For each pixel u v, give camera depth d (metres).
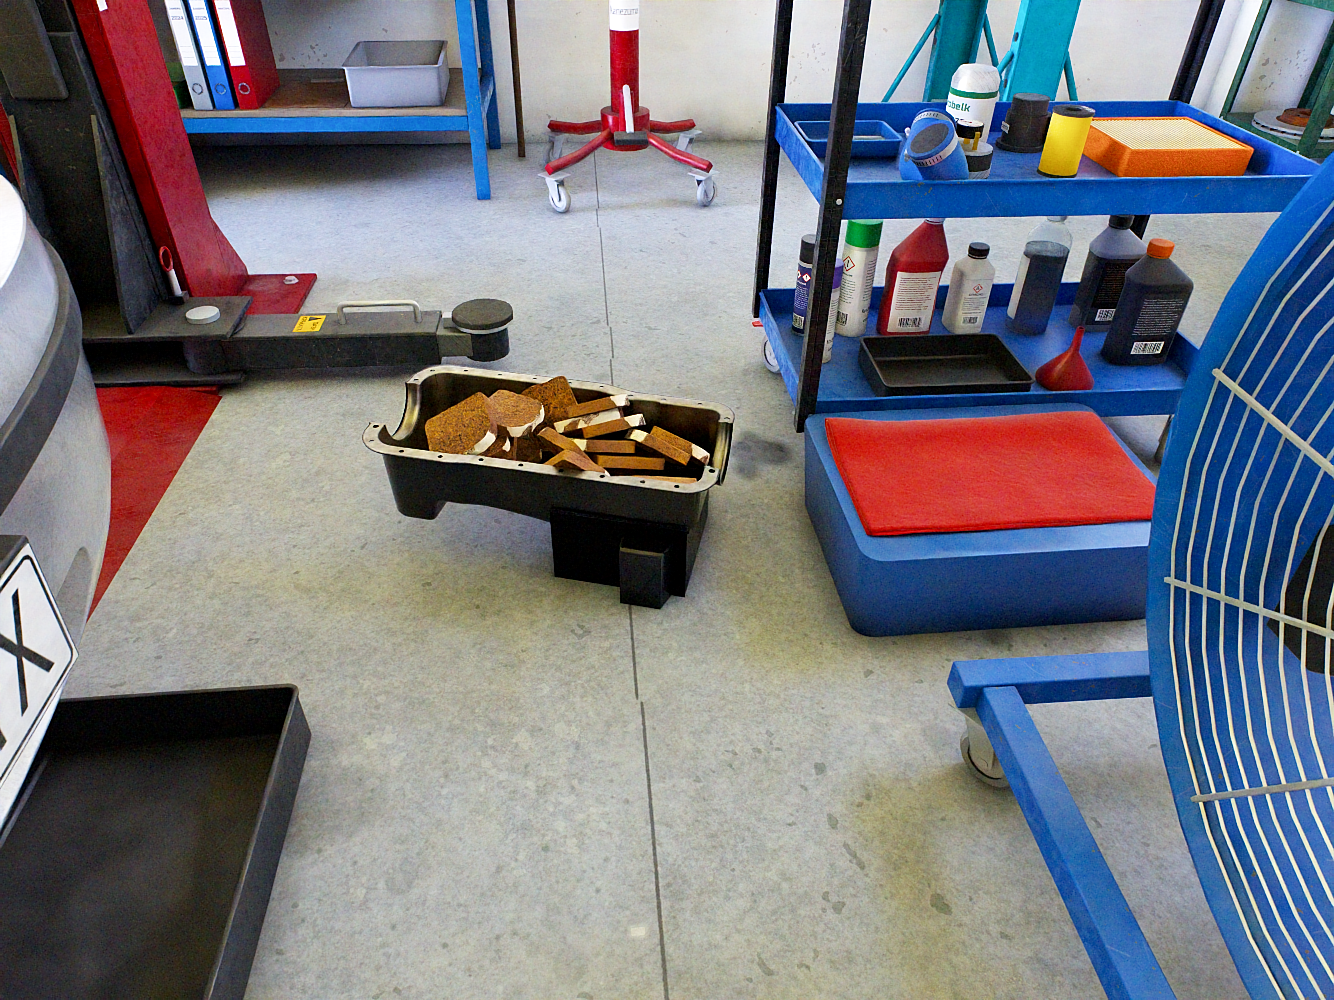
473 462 1.235
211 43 2.419
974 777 1.083
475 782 1.068
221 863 0.978
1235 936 0.748
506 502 1.295
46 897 0.945
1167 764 0.820
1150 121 1.548
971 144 1.397
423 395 1.421
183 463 1.586
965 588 1.212
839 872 0.982
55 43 1.525
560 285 2.216
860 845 1.009
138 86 1.655
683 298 2.165
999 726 0.964
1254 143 1.457
